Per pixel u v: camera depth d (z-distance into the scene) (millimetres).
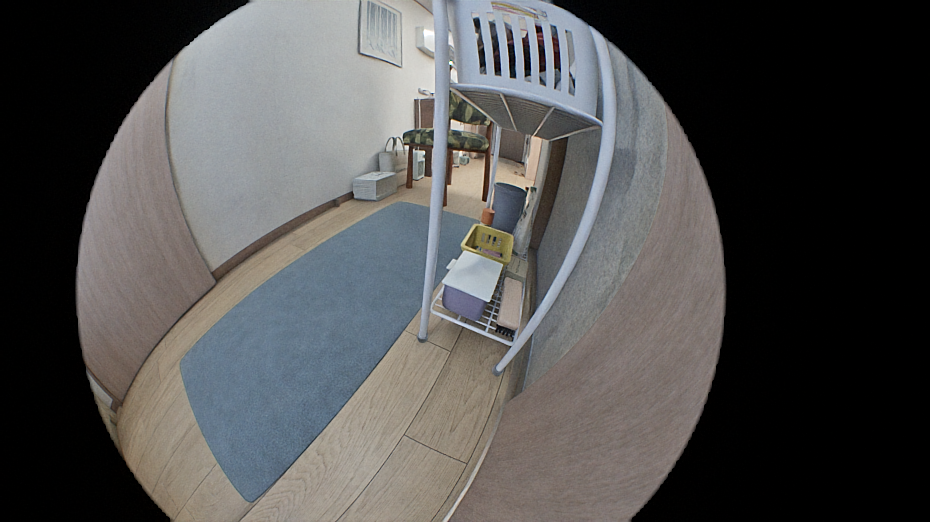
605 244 223
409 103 1368
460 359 480
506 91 135
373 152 1342
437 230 307
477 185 1743
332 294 646
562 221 523
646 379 54
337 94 809
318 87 683
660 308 58
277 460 274
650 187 81
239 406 348
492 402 390
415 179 1740
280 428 332
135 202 186
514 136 4647
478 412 377
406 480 276
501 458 228
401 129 1472
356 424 365
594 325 167
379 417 379
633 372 73
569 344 277
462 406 391
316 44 438
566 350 280
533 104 159
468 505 193
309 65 532
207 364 414
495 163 673
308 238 946
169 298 466
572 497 51
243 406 351
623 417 61
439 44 110
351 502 233
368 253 817
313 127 834
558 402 177
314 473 272
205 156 432
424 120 1504
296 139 794
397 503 237
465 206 1252
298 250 866
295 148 820
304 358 474
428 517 209
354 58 687
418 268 741
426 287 392
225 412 325
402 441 340
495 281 404
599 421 87
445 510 219
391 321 567
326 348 499
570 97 100
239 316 567
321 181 1083
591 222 163
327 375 444
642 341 74
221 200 609
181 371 369
